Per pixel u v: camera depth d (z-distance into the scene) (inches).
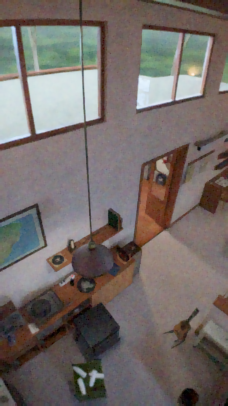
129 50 95.25
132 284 172.52
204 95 155.87
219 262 190.55
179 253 197.82
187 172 189.83
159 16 96.27
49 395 112.39
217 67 148.46
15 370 119.33
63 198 110.83
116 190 136.98
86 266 75.46
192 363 128.09
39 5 64.02
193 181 211.45
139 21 90.95
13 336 108.53
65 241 127.27
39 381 117.91
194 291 168.48
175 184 193.52
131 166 135.77
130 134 121.73
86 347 135.21
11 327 108.00
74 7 71.26
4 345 106.85
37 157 90.73
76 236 131.85
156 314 153.89
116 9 81.47
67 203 114.28
